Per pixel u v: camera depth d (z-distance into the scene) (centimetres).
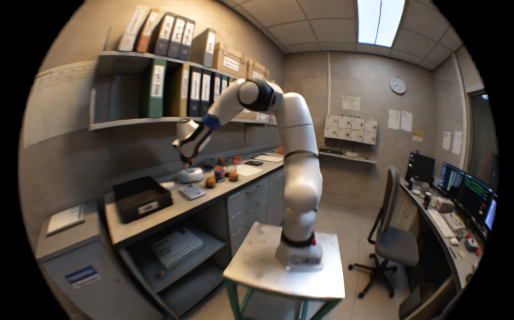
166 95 76.6
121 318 24.8
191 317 62.4
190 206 60.4
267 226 76.9
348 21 90.6
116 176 63.5
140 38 35.8
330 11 84.0
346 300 74.6
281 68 219.8
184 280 86.1
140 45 37.4
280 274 46.8
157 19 50.5
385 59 130.1
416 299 28.7
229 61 91.9
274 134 238.8
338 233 165.2
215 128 53.8
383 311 48.4
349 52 160.8
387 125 162.5
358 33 105.5
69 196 33.3
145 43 39.0
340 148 200.2
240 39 126.3
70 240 17.8
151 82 51.0
